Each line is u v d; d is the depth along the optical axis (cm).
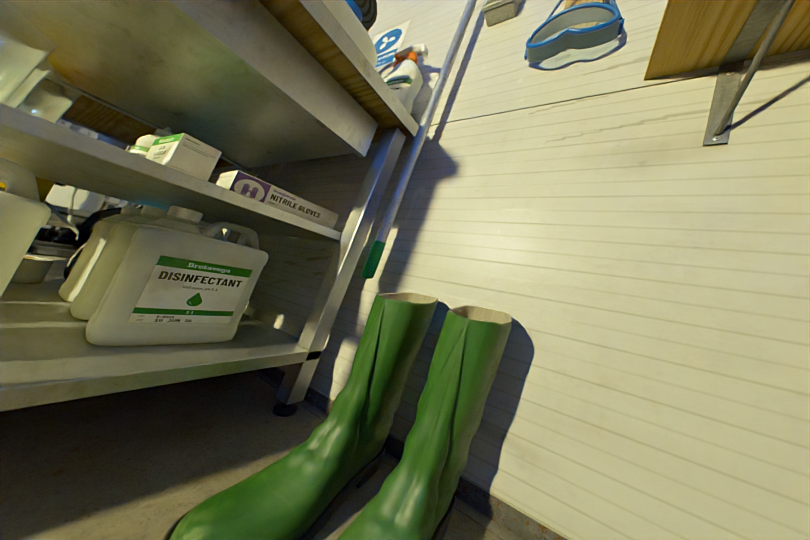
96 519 27.0
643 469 31.5
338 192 76.1
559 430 36.3
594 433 34.5
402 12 88.1
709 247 34.4
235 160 79.6
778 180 33.1
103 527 26.4
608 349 36.3
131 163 30.4
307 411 55.1
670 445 31.0
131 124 92.1
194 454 37.9
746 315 31.1
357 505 34.9
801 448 26.7
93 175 39.2
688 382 31.8
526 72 56.6
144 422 42.3
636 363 34.5
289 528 27.1
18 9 36.6
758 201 33.4
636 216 39.3
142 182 36.9
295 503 28.7
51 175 47.8
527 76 56.1
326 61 46.8
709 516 28.2
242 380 62.8
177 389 53.5
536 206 47.0
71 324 42.2
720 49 37.5
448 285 50.8
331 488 32.0
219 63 39.2
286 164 95.9
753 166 34.6
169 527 27.7
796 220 31.4
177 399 50.1
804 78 34.8
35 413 39.5
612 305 37.5
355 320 59.3
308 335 54.0
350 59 44.0
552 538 33.4
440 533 30.9
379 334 38.8
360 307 59.7
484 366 32.0
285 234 68.2
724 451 28.9
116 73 47.1
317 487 30.6
